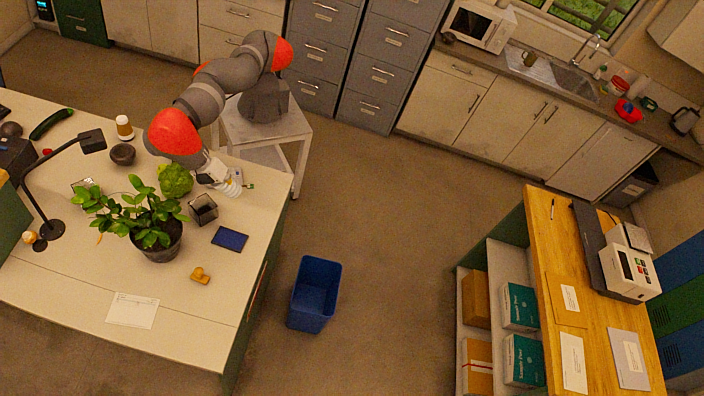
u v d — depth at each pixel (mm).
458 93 2720
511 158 3126
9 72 2371
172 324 1143
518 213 1930
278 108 1956
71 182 1307
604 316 1471
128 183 1379
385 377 1963
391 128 3032
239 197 1491
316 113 3025
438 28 2581
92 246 1201
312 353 1928
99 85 2551
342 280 2224
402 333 2138
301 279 2094
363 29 2418
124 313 1114
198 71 1280
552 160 3072
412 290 2323
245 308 1262
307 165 2677
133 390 1580
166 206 1049
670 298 2446
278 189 1569
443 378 2048
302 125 1990
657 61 2800
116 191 1345
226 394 1580
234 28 2550
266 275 1760
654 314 2537
